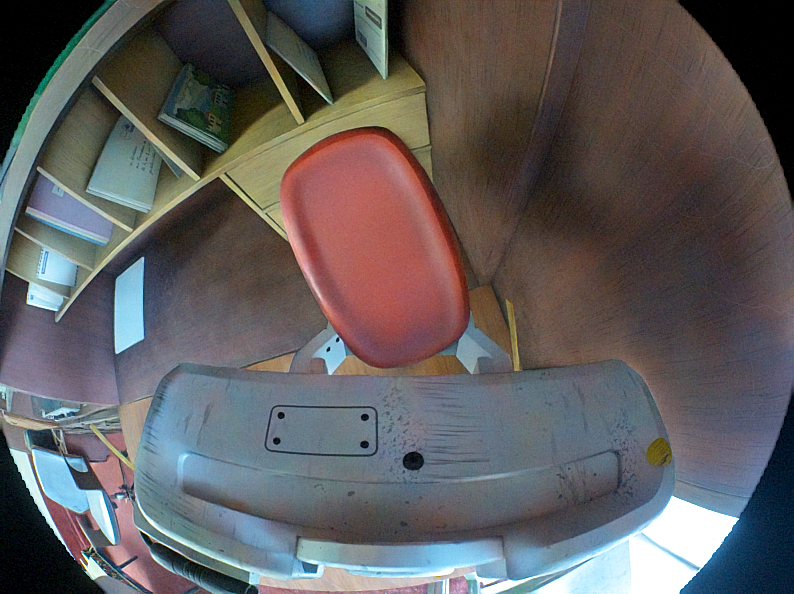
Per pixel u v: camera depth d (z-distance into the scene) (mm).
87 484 599
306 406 90
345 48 324
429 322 96
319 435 83
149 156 308
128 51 122
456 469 73
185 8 158
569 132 131
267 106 308
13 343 160
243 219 530
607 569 277
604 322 166
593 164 124
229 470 73
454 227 455
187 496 60
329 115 283
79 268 331
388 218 86
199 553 54
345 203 85
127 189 265
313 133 301
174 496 59
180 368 100
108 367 489
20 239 162
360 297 93
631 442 68
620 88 75
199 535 51
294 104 256
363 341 97
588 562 302
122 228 313
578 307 199
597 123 104
